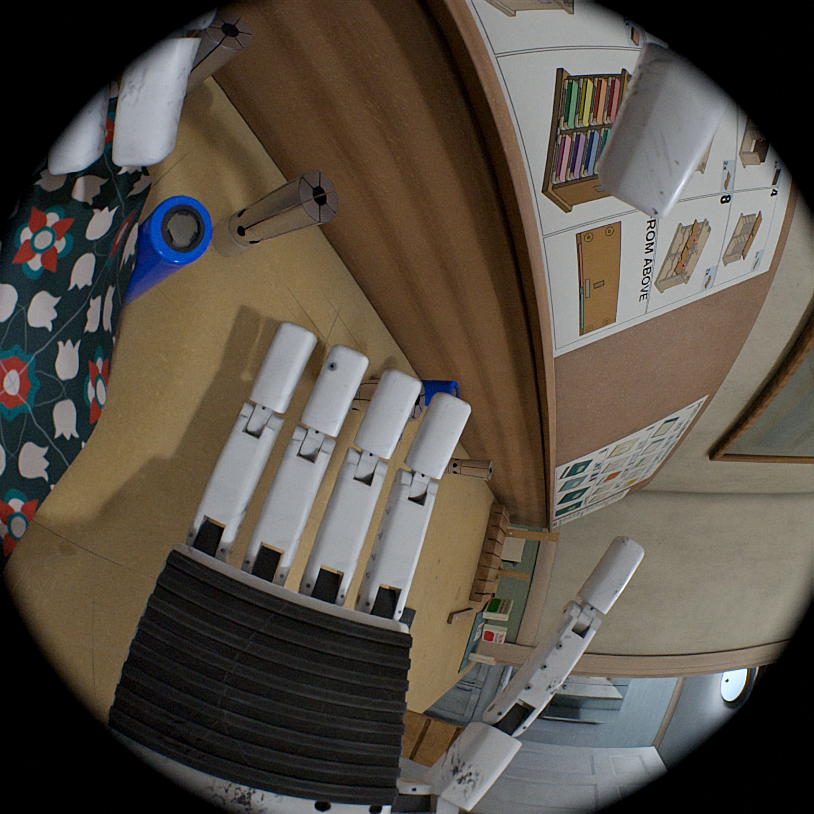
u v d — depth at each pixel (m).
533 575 1.014
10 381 0.050
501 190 0.138
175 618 0.057
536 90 0.090
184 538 0.121
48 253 0.056
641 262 0.177
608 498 0.776
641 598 0.818
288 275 0.171
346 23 0.068
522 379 0.281
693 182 0.122
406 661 0.077
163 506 0.113
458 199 0.149
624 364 0.273
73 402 0.071
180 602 0.061
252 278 0.150
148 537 0.104
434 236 0.176
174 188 0.099
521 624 0.940
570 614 0.096
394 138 0.124
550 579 0.987
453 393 0.225
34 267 0.052
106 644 0.072
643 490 0.989
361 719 0.059
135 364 0.100
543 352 0.218
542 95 0.092
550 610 0.932
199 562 0.072
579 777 0.749
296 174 0.151
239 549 0.149
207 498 0.090
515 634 0.932
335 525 0.102
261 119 0.117
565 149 0.115
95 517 0.083
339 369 0.110
